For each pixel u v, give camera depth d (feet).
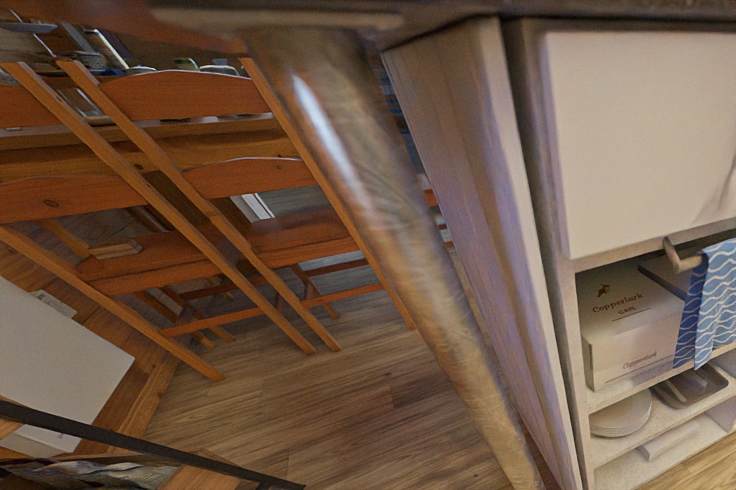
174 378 4.381
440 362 1.024
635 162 0.770
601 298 1.663
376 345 4.812
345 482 3.220
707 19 0.683
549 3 0.506
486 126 0.691
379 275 4.356
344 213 3.743
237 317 4.005
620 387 1.693
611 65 0.618
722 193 0.972
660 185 0.846
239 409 3.951
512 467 1.598
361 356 4.635
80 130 2.622
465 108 0.758
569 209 0.764
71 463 2.193
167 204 3.145
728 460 3.307
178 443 3.605
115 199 2.962
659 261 1.957
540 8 0.509
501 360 2.863
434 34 0.729
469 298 5.735
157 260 3.366
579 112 0.642
